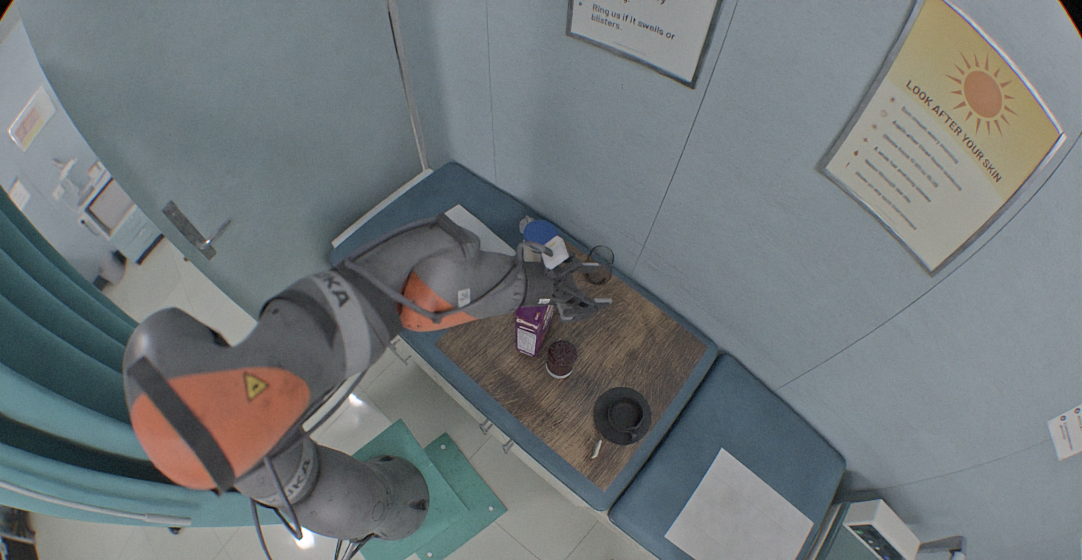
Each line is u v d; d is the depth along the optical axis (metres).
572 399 1.029
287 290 0.370
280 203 1.076
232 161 0.818
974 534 0.584
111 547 1.170
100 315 0.435
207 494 0.551
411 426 1.679
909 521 0.867
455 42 0.898
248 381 0.280
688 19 0.490
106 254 1.818
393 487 0.781
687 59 0.560
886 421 0.767
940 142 0.305
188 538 1.333
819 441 0.988
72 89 0.225
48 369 0.241
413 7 0.854
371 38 0.943
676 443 0.988
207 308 1.885
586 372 1.061
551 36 0.712
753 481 0.943
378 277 0.430
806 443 0.986
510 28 0.754
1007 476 0.421
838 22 0.312
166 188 0.659
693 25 0.494
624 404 1.012
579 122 0.882
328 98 0.980
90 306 0.404
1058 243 0.161
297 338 0.337
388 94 1.181
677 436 0.998
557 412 1.014
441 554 1.449
